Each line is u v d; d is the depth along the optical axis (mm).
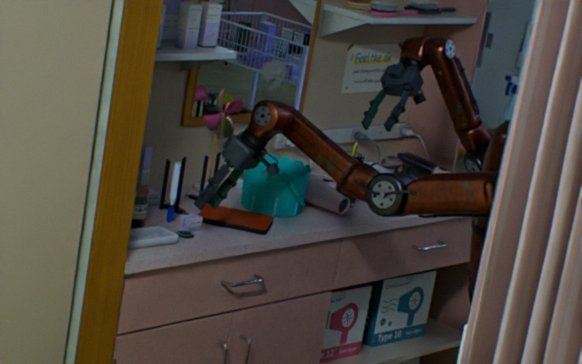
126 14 3184
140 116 3303
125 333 3506
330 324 4252
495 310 2454
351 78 4540
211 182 3569
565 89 2309
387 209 3400
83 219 3336
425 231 4301
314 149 3528
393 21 4294
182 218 3708
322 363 4275
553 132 2320
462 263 4718
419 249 4255
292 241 3833
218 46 3881
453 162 4708
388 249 4190
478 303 2409
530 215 2342
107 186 3292
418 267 4330
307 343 4037
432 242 4345
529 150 2381
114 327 3442
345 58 4491
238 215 3868
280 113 3505
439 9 4534
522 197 2406
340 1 4394
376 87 4646
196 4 3762
